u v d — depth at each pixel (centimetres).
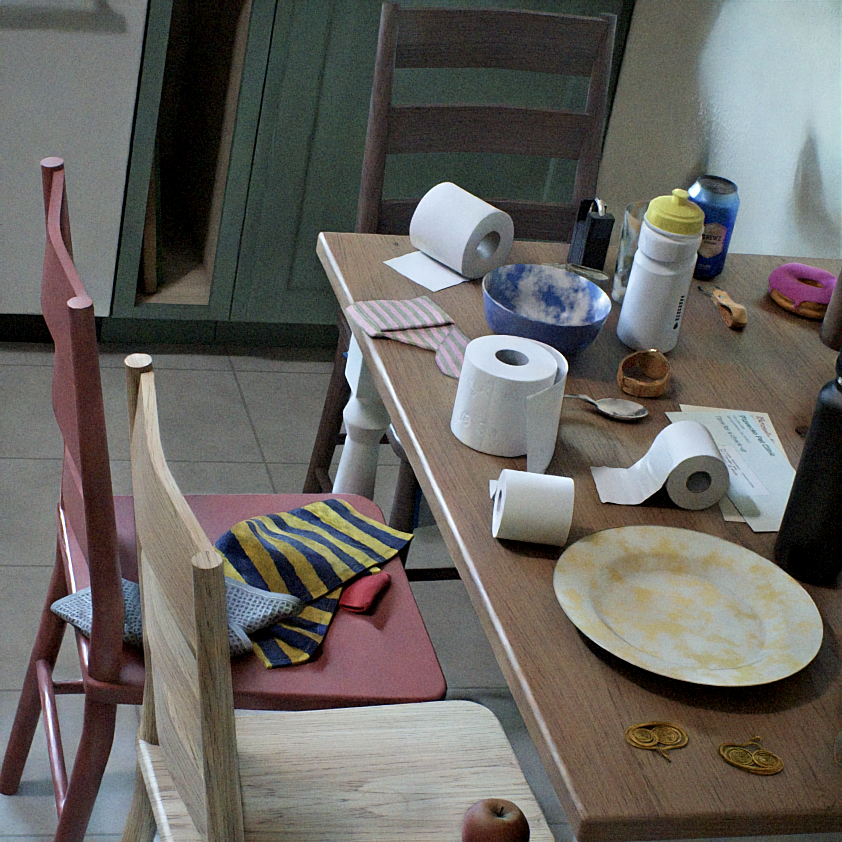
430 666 256.2
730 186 281.5
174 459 372.6
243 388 396.4
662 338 262.3
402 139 319.7
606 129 391.6
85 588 258.0
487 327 263.7
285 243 387.4
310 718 244.6
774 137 326.8
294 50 368.6
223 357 404.9
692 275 260.4
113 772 301.9
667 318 261.0
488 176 388.9
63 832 255.1
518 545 224.1
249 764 236.2
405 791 236.3
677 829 191.8
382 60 313.0
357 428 283.4
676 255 256.8
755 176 333.0
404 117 317.8
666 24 366.0
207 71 409.1
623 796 192.2
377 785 236.5
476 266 273.1
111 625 240.6
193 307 393.1
